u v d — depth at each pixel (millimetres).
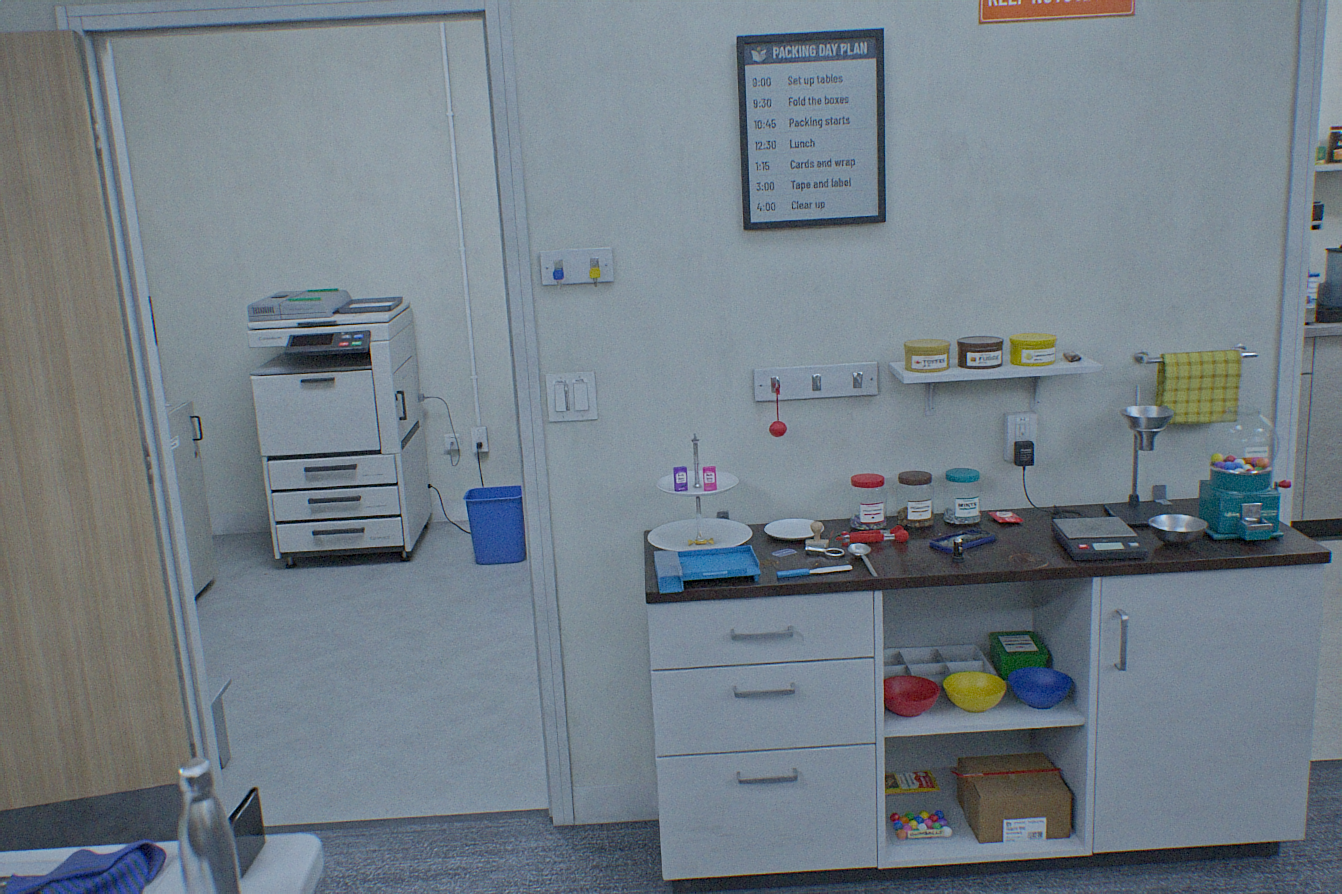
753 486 3110
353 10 2805
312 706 4099
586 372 3024
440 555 5549
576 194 2928
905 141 2921
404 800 3476
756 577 2728
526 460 3065
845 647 2765
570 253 2944
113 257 2919
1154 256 3003
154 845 1864
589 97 2877
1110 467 3125
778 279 2989
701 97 2884
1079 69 2894
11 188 2780
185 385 5867
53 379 2888
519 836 3264
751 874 2893
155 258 5723
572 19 2835
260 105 5577
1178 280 3018
